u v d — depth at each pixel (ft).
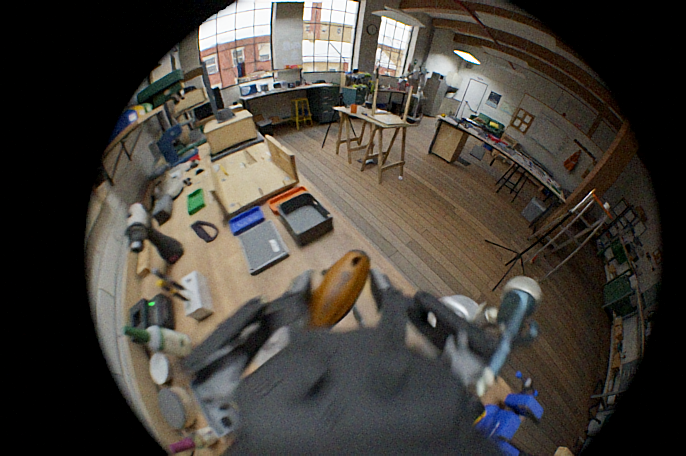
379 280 0.390
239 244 1.202
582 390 2.548
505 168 11.318
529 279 0.371
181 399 0.435
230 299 0.961
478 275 4.915
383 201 6.130
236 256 1.142
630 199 5.101
